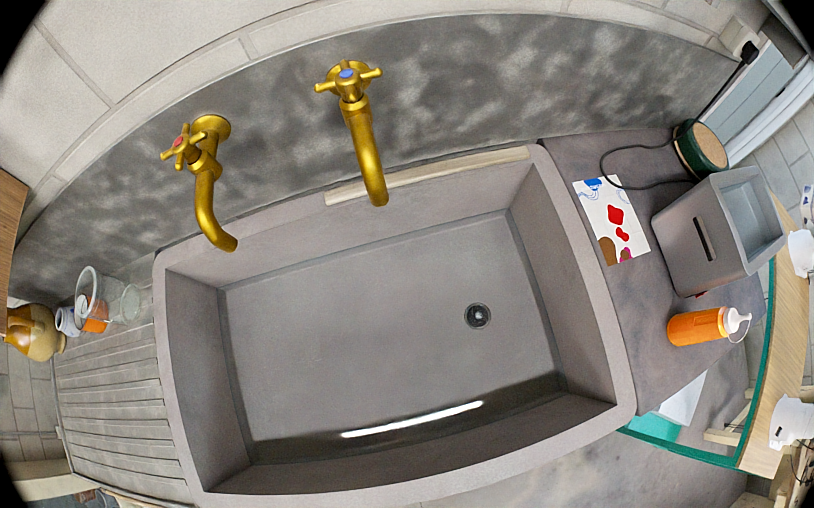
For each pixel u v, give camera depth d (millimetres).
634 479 1044
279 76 292
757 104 648
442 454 501
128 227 419
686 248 404
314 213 535
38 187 210
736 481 875
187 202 441
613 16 274
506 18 278
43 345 371
